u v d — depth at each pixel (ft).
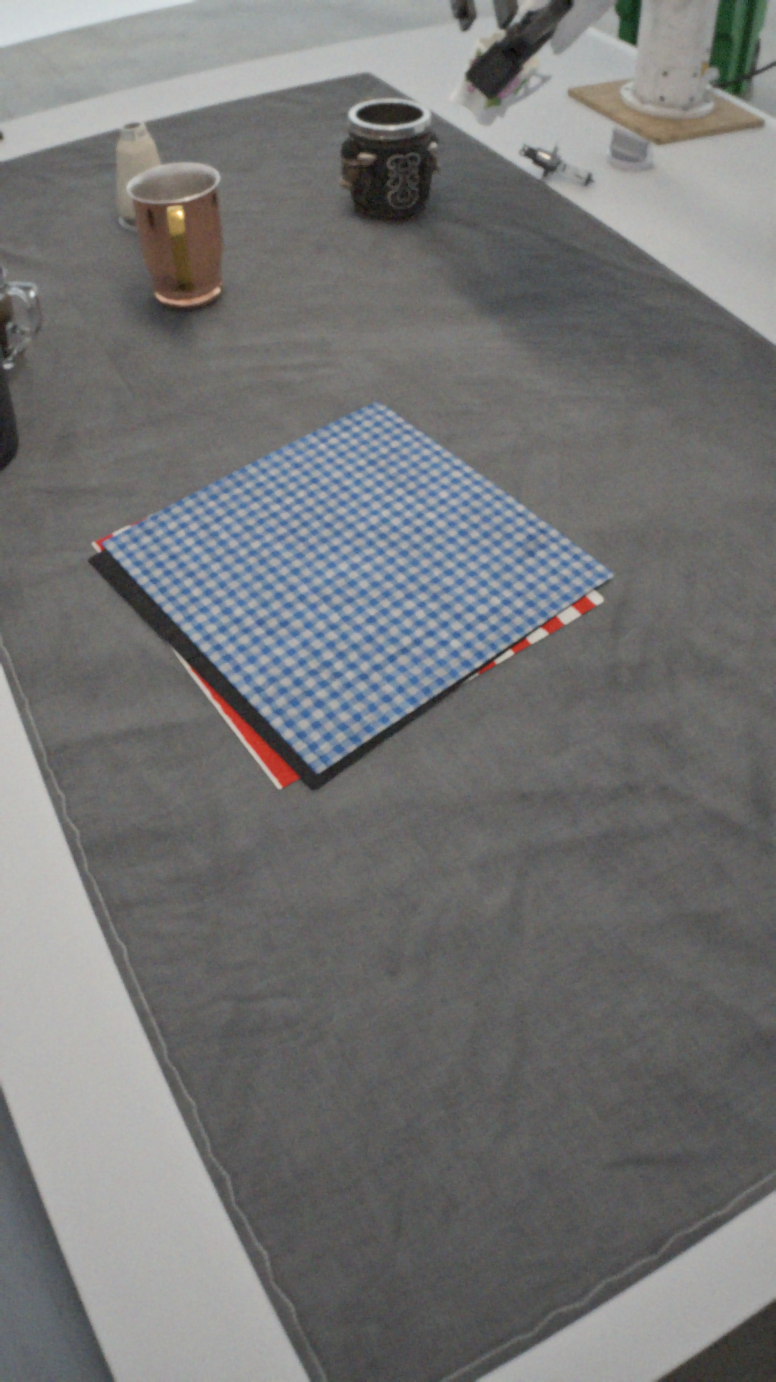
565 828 2.047
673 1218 1.584
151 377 3.009
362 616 2.387
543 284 3.285
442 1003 1.834
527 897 1.958
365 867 2.007
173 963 1.892
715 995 1.821
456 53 4.711
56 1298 3.045
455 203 3.654
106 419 2.891
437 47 4.771
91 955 1.907
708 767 2.125
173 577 2.480
